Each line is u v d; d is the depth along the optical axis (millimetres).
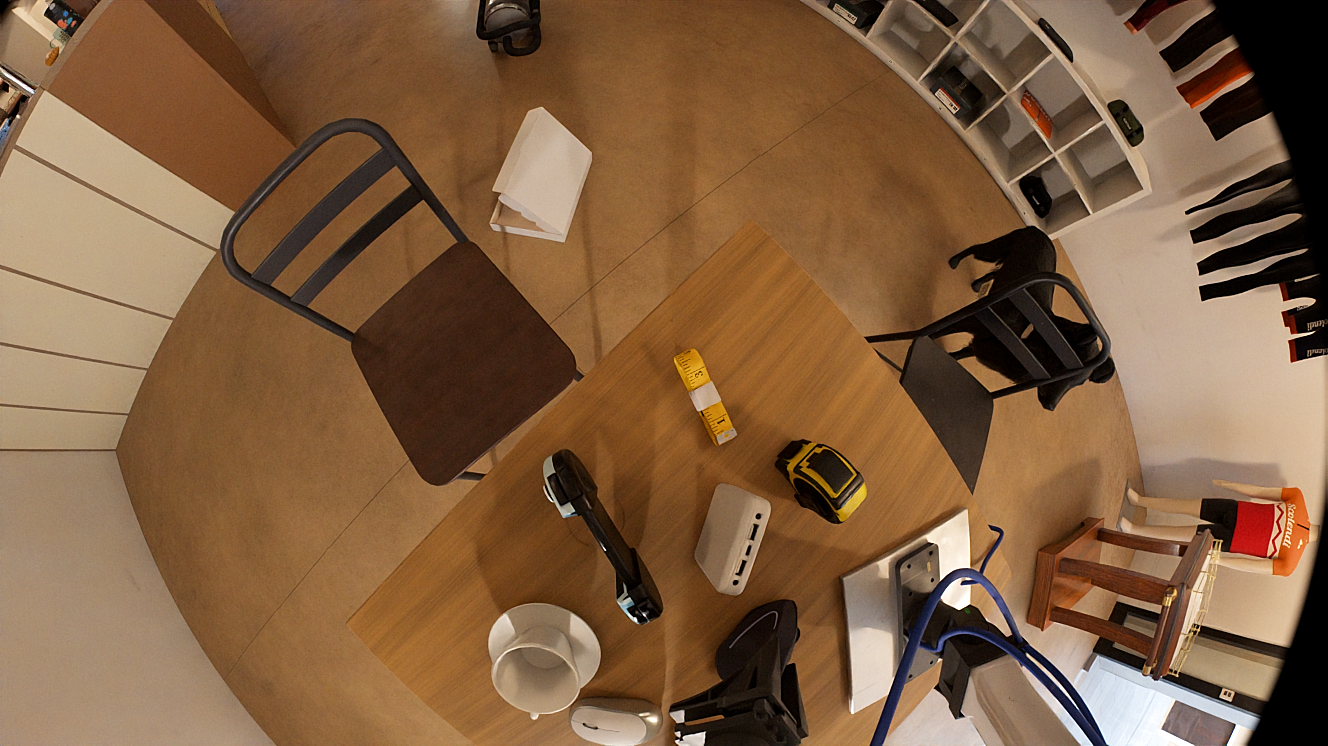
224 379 1110
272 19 1312
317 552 1069
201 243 1045
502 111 1197
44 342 448
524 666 336
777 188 1181
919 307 1157
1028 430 1129
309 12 1299
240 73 923
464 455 658
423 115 1197
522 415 665
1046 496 1107
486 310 678
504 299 680
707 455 374
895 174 1203
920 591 343
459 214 1160
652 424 376
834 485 294
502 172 932
